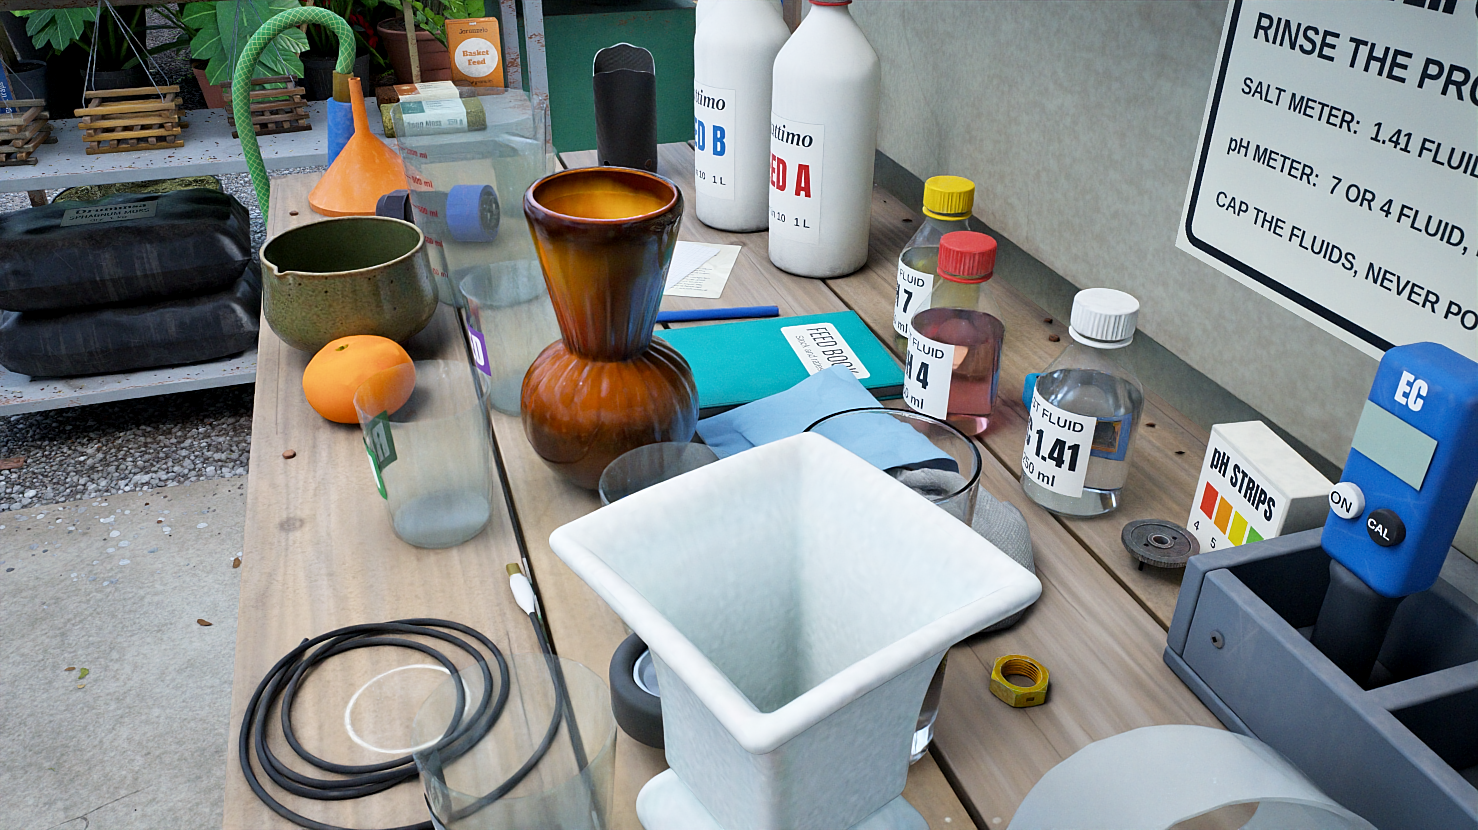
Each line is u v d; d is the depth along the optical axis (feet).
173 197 7.707
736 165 3.285
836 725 0.981
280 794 1.556
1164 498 2.201
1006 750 1.636
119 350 7.360
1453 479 1.399
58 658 5.842
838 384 2.412
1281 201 2.074
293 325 2.496
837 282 3.094
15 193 11.990
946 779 1.630
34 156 6.943
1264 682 1.573
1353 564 1.531
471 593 1.932
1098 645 1.831
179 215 7.423
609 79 3.499
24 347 7.215
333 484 2.217
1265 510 1.831
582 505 2.165
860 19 3.658
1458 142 1.720
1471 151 1.702
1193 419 2.691
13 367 7.286
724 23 3.126
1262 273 2.147
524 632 1.847
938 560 1.049
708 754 1.065
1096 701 1.722
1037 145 2.804
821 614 1.161
